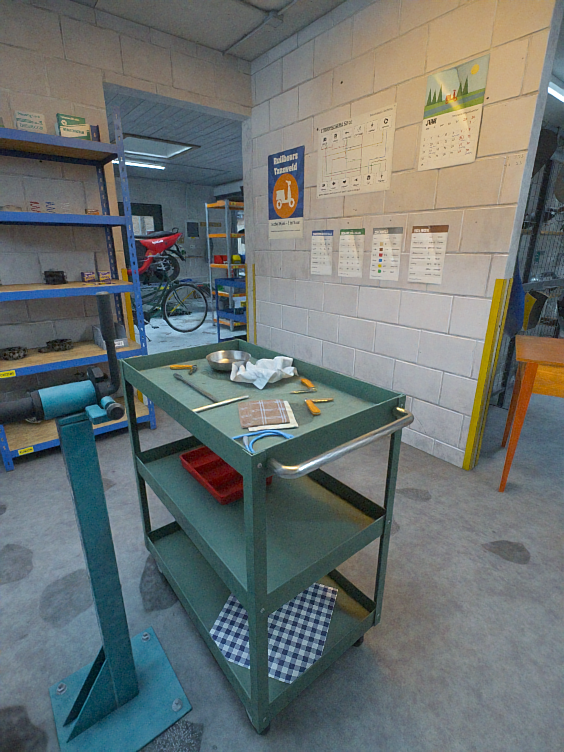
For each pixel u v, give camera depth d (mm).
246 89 2874
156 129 4479
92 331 2631
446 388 2126
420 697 1061
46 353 2302
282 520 1059
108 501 1876
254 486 668
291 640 1078
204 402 992
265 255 3168
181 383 1129
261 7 2186
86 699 965
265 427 842
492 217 1771
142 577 1444
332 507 1111
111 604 929
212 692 1073
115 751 940
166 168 6736
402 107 2002
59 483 2019
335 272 2599
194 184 8400
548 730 989
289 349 3168
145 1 2132
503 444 2368
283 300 3100
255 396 1031
